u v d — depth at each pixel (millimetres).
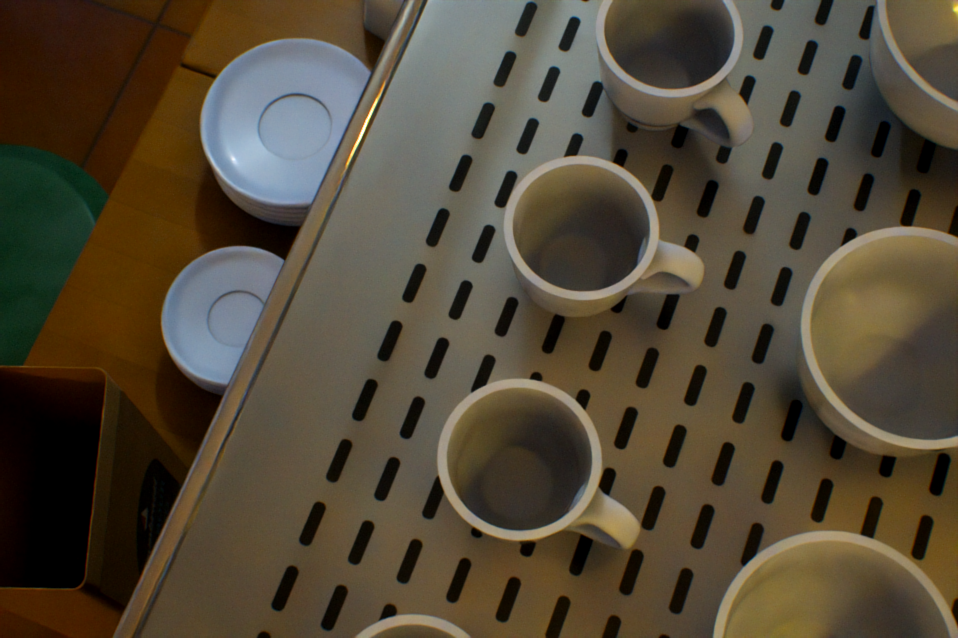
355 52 1246
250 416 599
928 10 645
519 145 642
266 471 591
